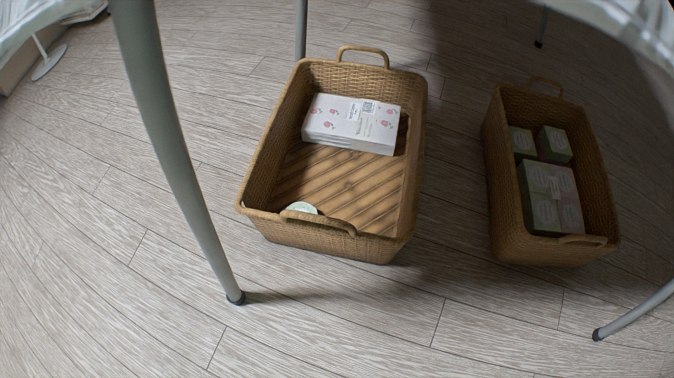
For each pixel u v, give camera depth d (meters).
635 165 0.738
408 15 1.064
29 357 0.502
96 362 0.531
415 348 0.558
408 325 0.580
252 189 0.577
